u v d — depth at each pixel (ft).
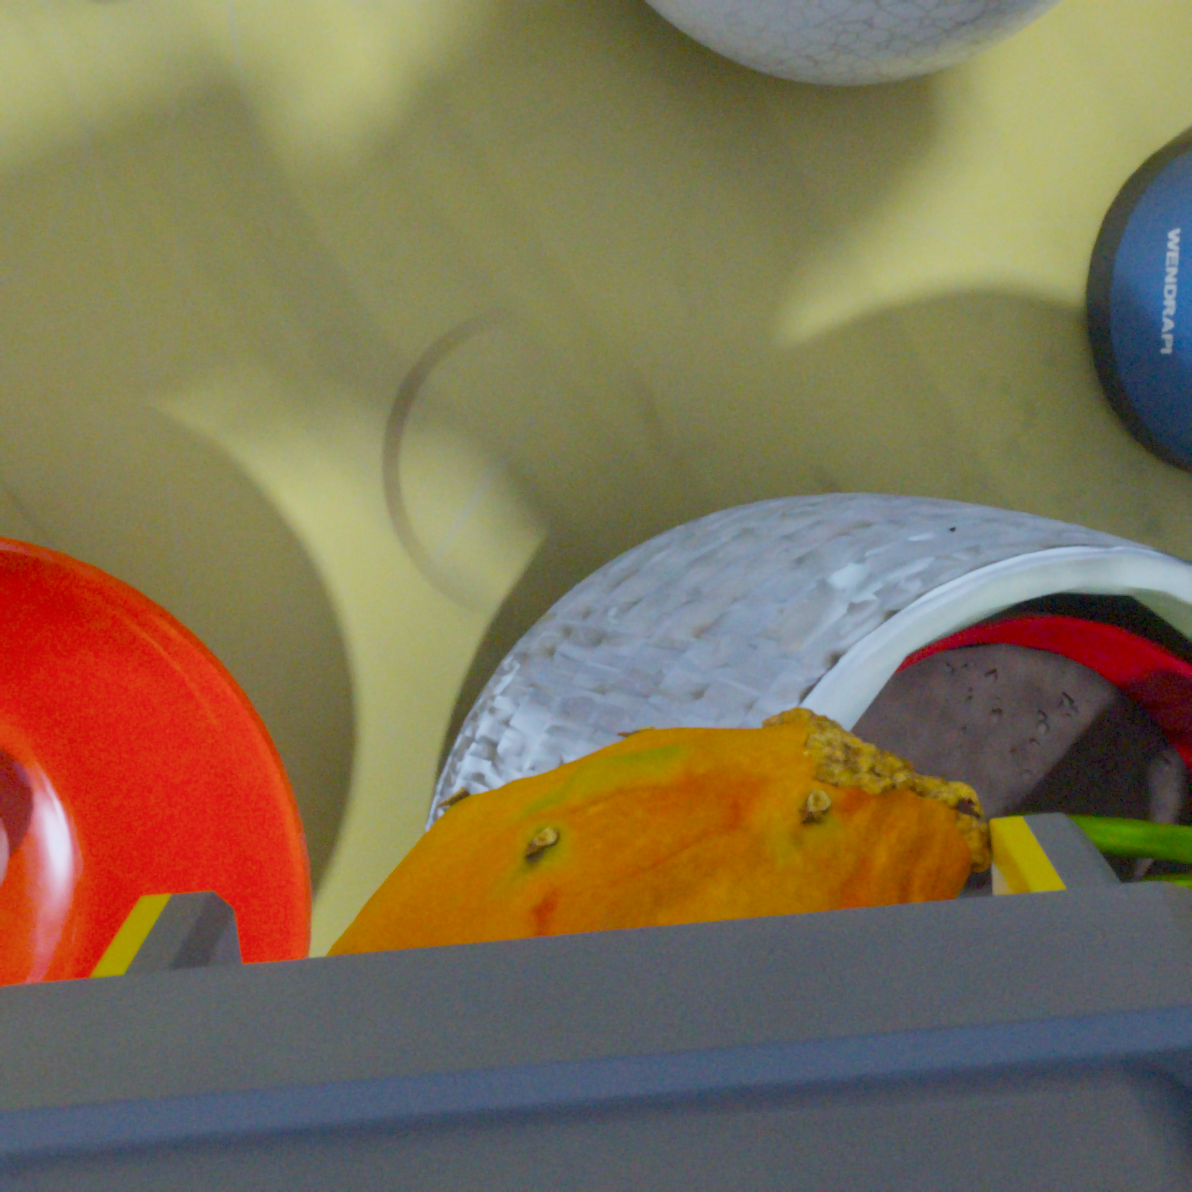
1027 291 1.941
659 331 1.807
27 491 1.619
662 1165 0.572
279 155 1.674
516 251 1.753
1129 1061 0.598
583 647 1.558
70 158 1.614
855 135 1.864
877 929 0.658
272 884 1.521
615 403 1.796
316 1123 0.602
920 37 1.658
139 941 0.829
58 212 1.613
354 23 1.689
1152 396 1.922
